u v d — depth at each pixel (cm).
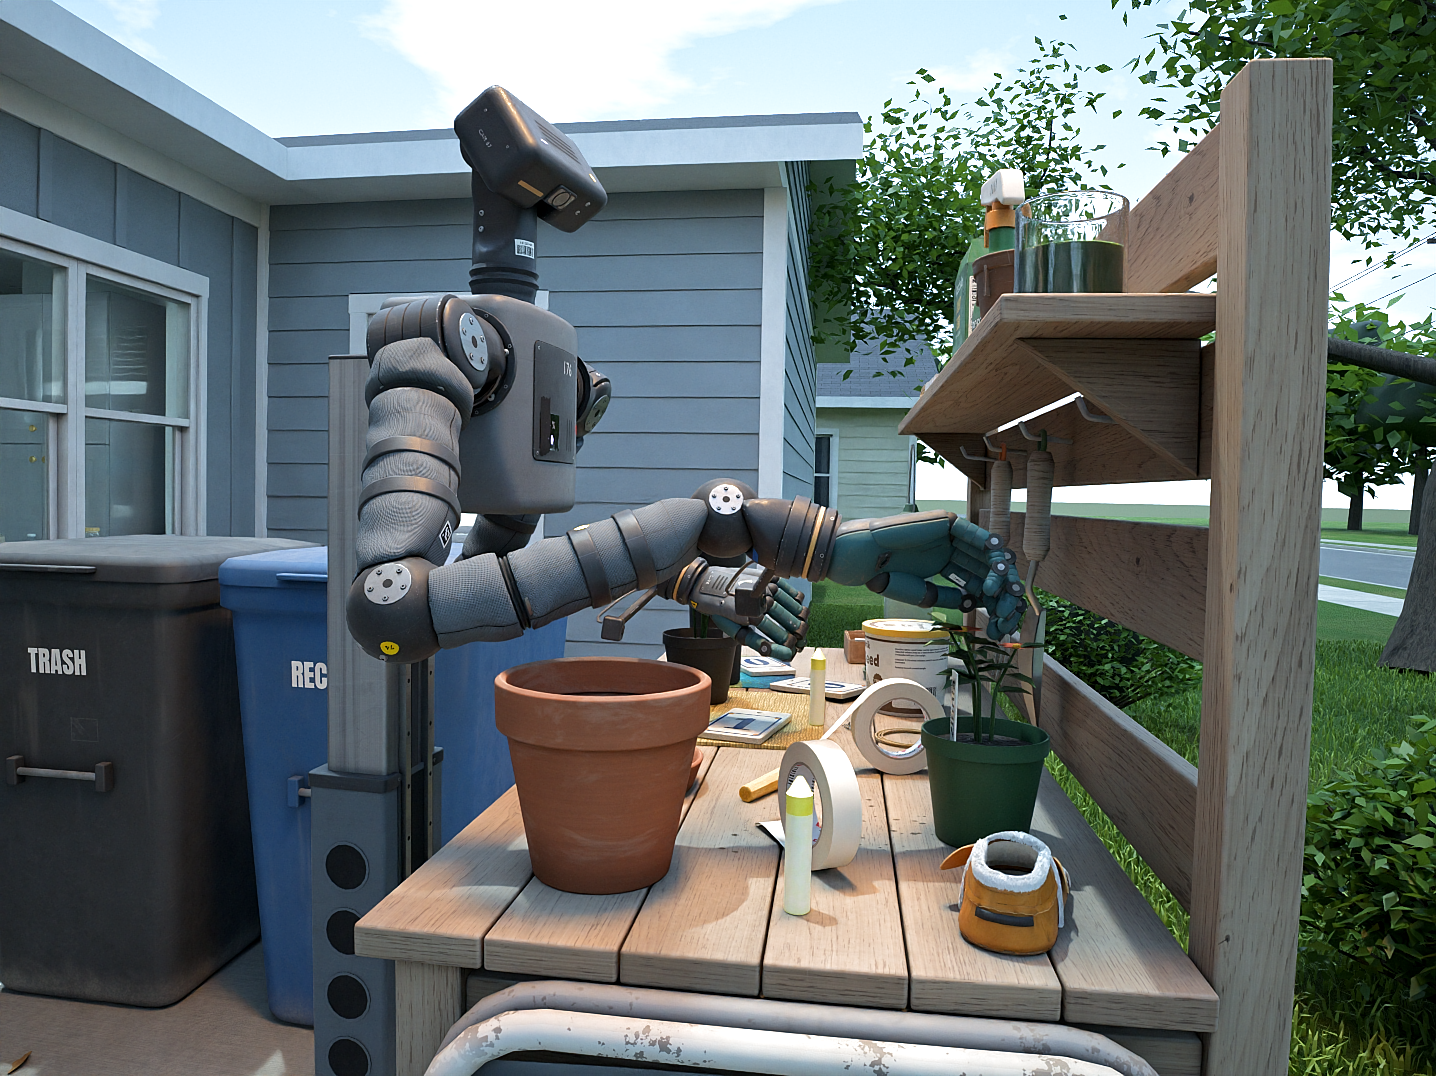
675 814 65.7
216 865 216.6
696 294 467.7
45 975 205.6
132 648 196.8
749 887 65.2
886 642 117.5
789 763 71.3
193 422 451.9
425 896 62.5
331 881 102.8
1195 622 61.2
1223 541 53.4
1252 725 51.6
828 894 64.2
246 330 490.1
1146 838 69.5
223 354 472.1
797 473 653.6
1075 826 78.3
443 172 445.5
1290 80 50.1
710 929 58.7
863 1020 52.7
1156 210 70.6
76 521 381.9
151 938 201.8
